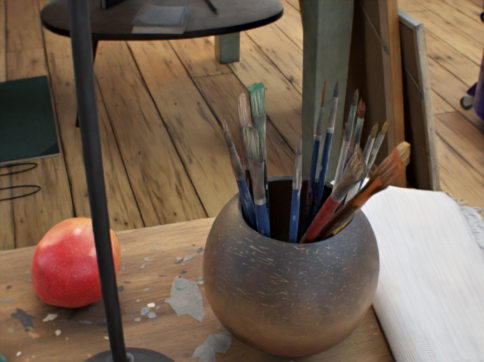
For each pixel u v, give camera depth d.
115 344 0.440
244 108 0.458
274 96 2.152
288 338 0.465
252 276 0.455
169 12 1.811
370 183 0.383
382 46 1.467
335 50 1.527
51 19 1.840
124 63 2.349
